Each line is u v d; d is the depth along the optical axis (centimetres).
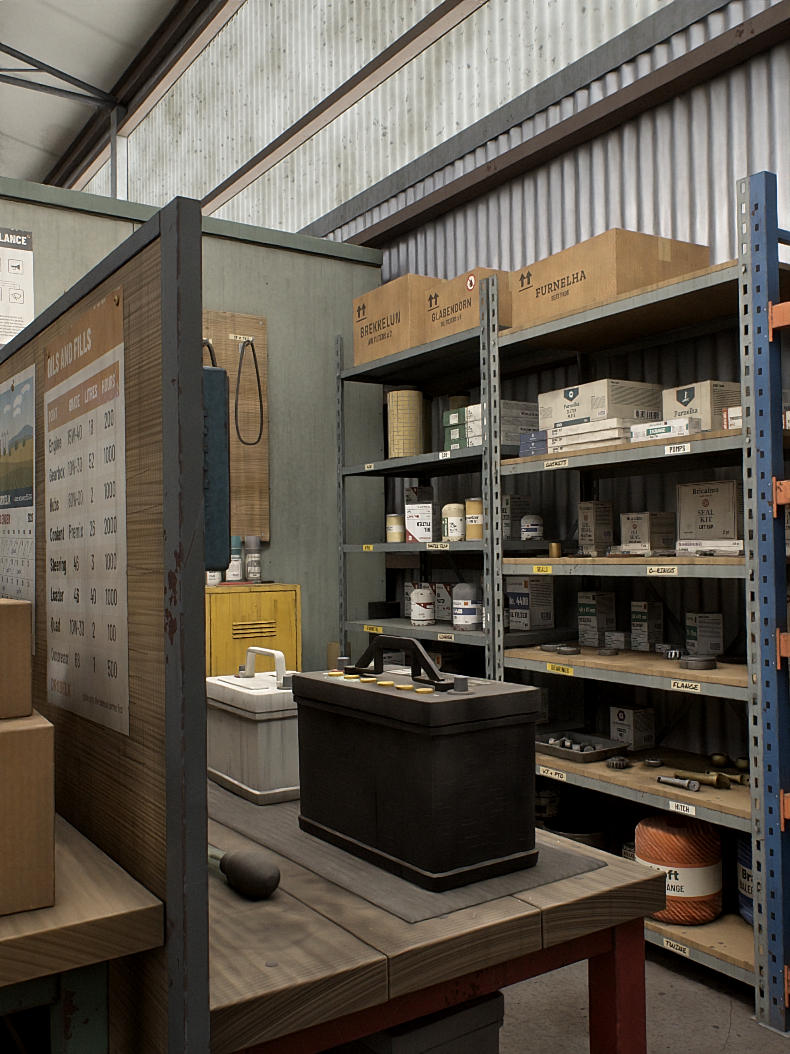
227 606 366.7
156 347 81.7
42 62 768.3
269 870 106.9
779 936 225.4
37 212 367.2
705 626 282.6
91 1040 78.9
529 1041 222.7
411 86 454.6
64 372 106.2
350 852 121.0
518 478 388.4
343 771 122.4
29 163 976.9
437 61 436.1
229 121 627.8
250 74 601.9
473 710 109.7
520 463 302.6
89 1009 78.9
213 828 135.4
